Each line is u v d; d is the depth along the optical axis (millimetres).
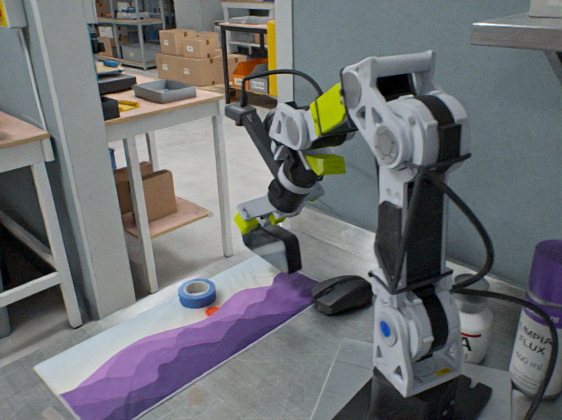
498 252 794
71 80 1814
